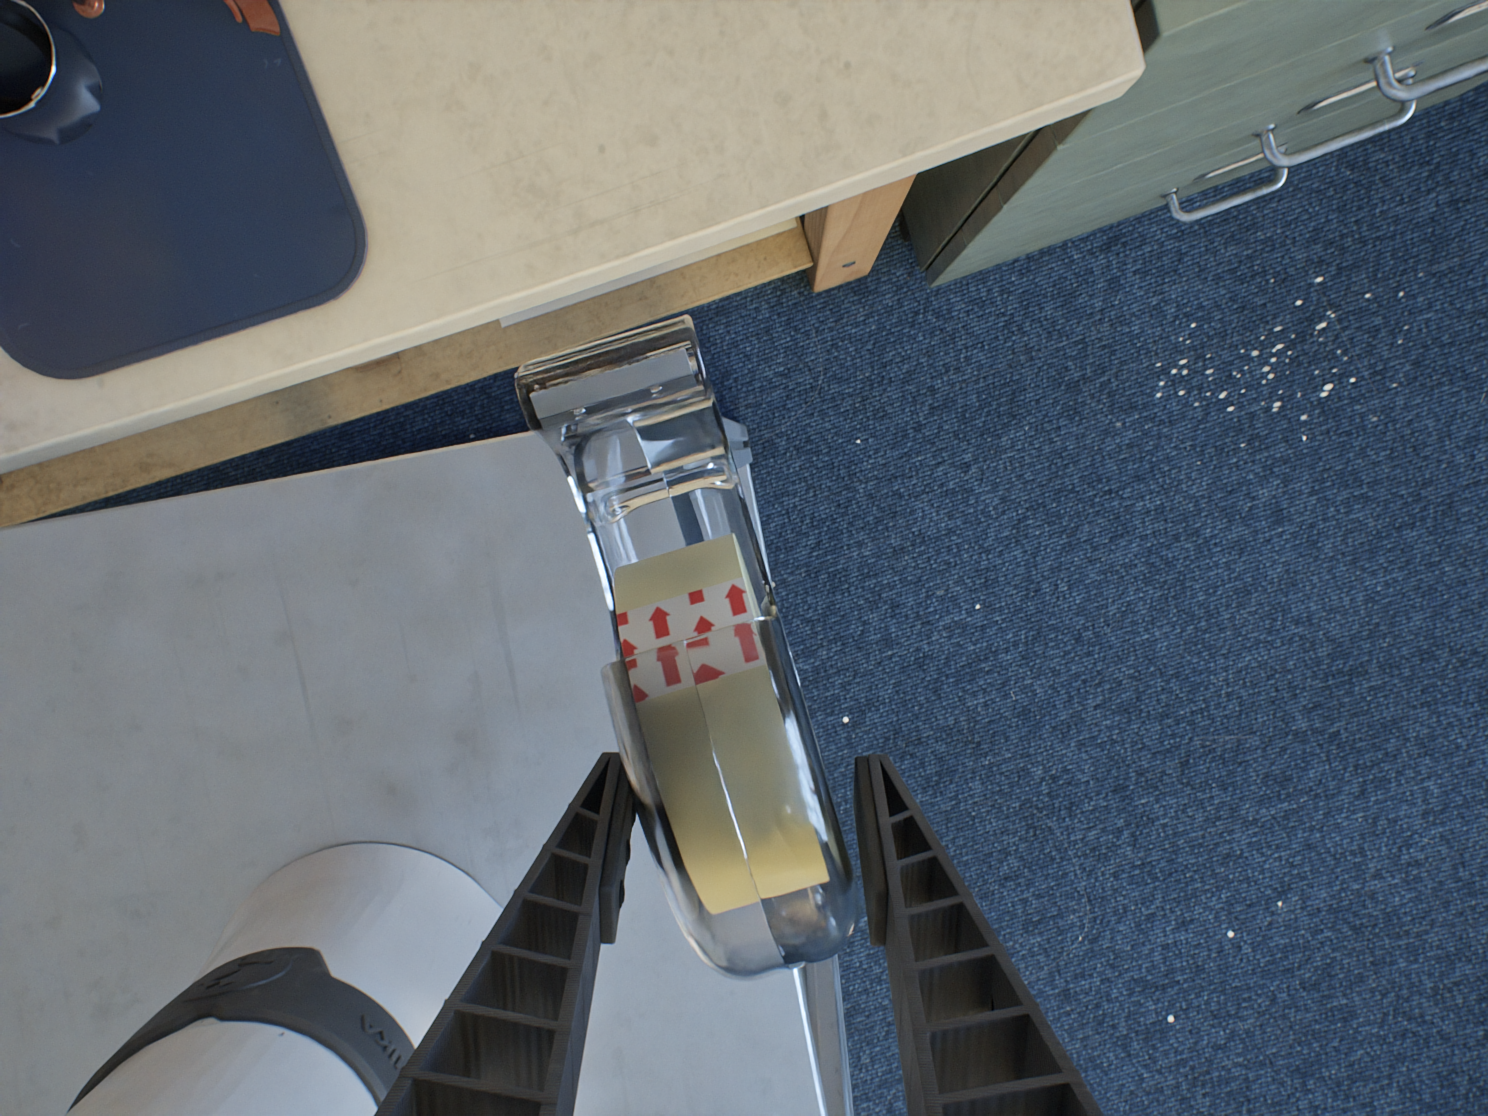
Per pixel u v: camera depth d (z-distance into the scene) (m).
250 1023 0.465
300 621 0.595
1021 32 0.540
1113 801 1.483
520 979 0.158
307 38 0.547
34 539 0.595
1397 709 1.466
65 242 0.554
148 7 0.544
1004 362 1.440
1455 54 0.984
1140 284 1.429
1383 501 1.445
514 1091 0.138
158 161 0.550
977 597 1.465
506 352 1.253
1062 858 1.490
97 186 0.551
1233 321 1.431
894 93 0.544
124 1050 0.469
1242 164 1.227
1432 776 1.472
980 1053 0.150
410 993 0.521
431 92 0.548
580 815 0.184
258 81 0.546
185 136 0.548
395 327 0.557
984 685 1.474
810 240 1.201
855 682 1.477
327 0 0.546
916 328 1.439
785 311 1.440
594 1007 0.609
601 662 0.594
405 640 0.595
